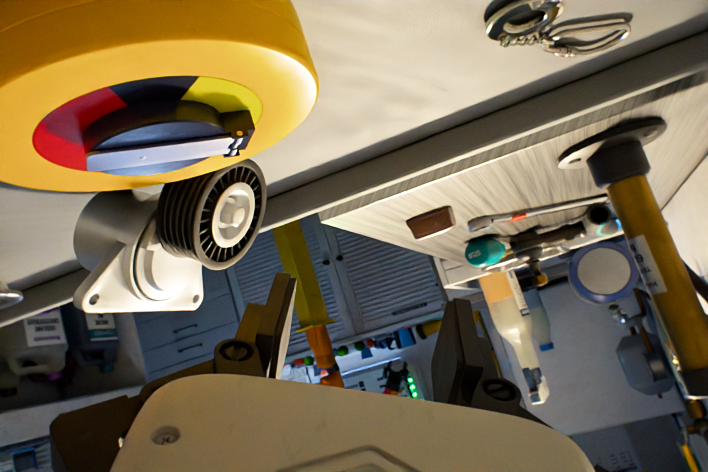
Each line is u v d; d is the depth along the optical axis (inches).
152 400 5.78
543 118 15.78
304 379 162.32
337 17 9.92
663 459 114.76
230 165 12.62
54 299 19.84
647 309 96.35
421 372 153.24
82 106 8.14
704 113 20.21
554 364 81.35
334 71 11.63
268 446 5.34
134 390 87.22
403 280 135.74
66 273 19.86
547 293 82.47
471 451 5.61
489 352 8.31
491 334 126.01
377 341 146.17
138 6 7.21
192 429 5.43
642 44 14.69
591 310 80.65
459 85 13.93
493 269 44.16
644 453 115.76
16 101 7.62
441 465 5.40
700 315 18.74
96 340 87.09
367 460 5.33
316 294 127.07
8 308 20.35
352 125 14.44
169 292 13.81
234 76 8.44
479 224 27.07
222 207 13.01
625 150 19.51
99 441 6.28
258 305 8.56
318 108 13.01
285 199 17.74
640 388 68.29
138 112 8.40
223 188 12.71
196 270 14.17
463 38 11.82
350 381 152.76
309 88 9.39
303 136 14.26
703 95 18.09
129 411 6.67
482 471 5.43
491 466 5.49
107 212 13.18
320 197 17.42
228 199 13.12
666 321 19.07
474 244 32.92
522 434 5.90
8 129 8.20
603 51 14.42
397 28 10.77
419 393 147.35
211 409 5.65
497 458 5.58
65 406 75.80
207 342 148.24
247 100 9.22
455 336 8.06
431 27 11.07
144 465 5.08
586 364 80.20
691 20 14.14
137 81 7.91
